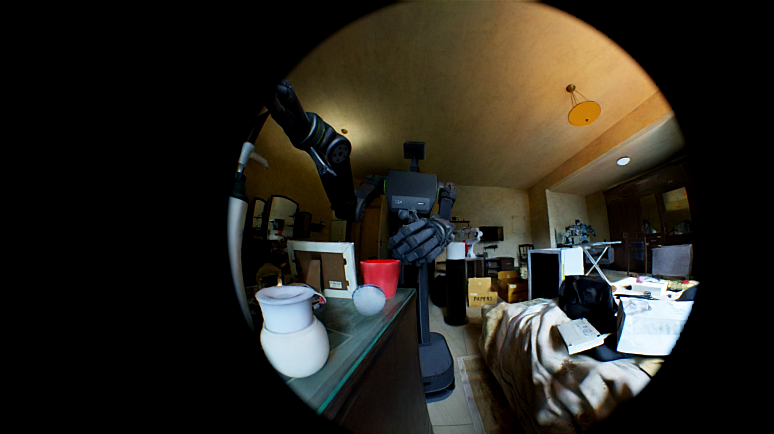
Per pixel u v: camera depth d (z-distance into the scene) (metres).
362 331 0.182
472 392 0.600
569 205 4.699
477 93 1.441
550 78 1.113
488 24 0.623
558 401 0.230
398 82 1.201
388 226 3.533
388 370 0.173
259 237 0.956
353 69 0.876
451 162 3.031
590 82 0.992
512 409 0.444
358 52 0.704
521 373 0.441
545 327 0.530
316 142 0.152
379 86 1.196
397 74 1.097
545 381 0.322
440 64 1.053
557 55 0.813
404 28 0.601
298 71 0.522
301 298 0.084
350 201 0.354
